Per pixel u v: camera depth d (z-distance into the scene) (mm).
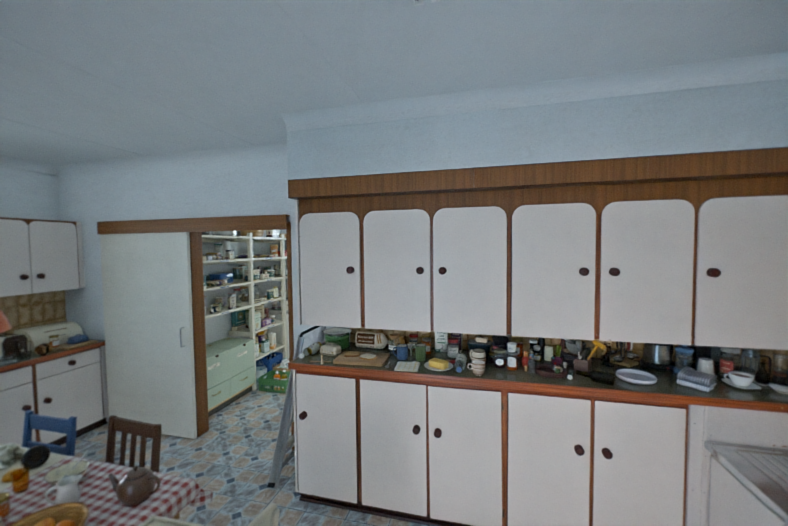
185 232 3286
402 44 1531
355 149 2277
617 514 1981
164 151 3167
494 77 1840
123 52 1569
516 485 2116
